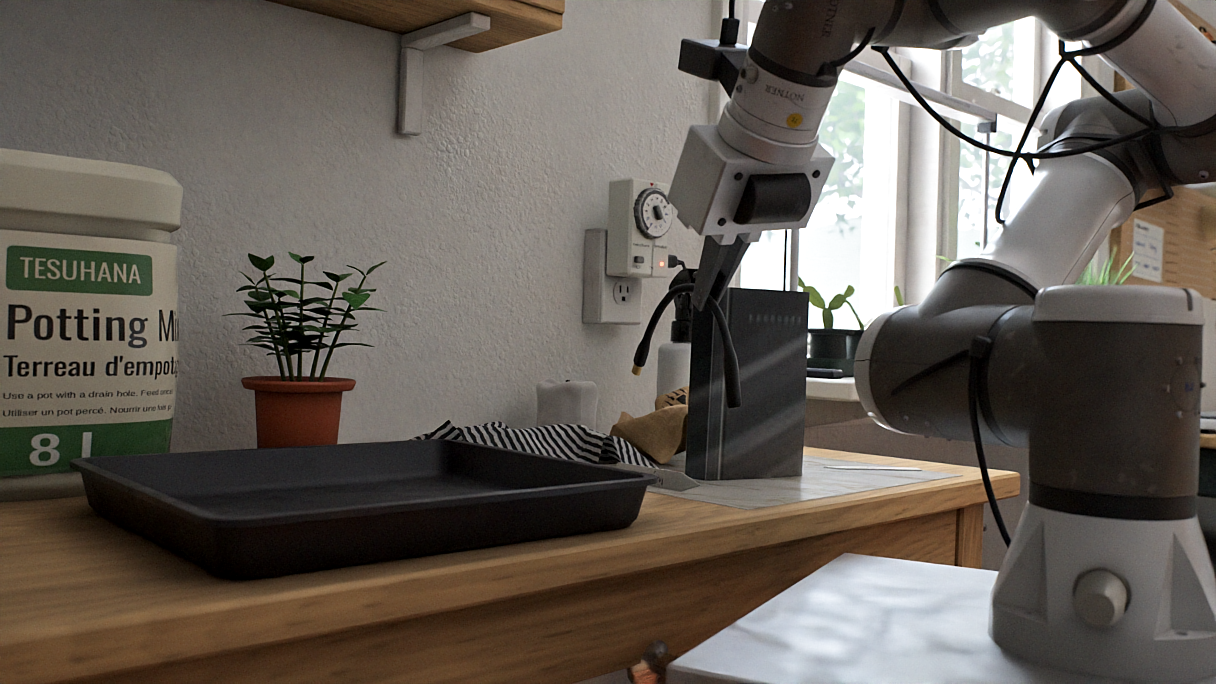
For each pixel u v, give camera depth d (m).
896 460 1.142
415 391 1.126
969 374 0.621
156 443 0.791
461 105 1.159
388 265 1.099
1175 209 2.722
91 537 0.614
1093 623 0.508
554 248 1.259
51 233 0.723
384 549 0.572
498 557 0.601
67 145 0.876
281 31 1.009
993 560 2.090
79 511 0.694
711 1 1.449
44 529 0.631
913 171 1.935
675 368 1.213
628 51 1.339
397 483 0.842
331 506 0.726
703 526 0.722
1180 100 0.653
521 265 1.225
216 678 0.513
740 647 0.571
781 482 0.941
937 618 0.641
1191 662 0.530
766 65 0.655
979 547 1.060
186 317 0.951
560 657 0.672
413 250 1.120
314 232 1.039
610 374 1.330
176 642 0.467
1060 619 0.548
